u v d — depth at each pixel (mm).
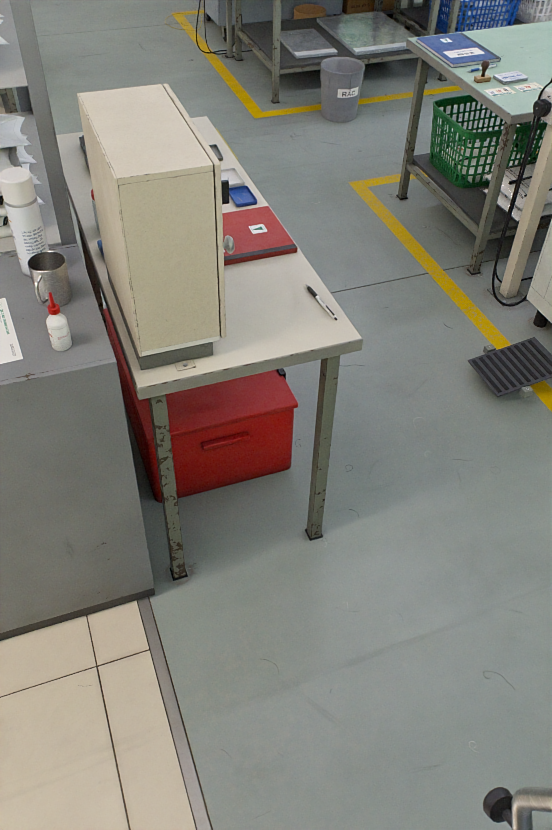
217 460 2203
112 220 1391
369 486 2314
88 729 1769
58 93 4385
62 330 1414
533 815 1659
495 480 2343
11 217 1522
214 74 4646
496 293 3047
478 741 1769
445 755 1744
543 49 3074
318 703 1824
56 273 1490
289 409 2156
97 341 1470
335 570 2094
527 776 1716
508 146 2765
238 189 2067
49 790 1674
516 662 1912
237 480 2299
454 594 2048
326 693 1842
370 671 1885
